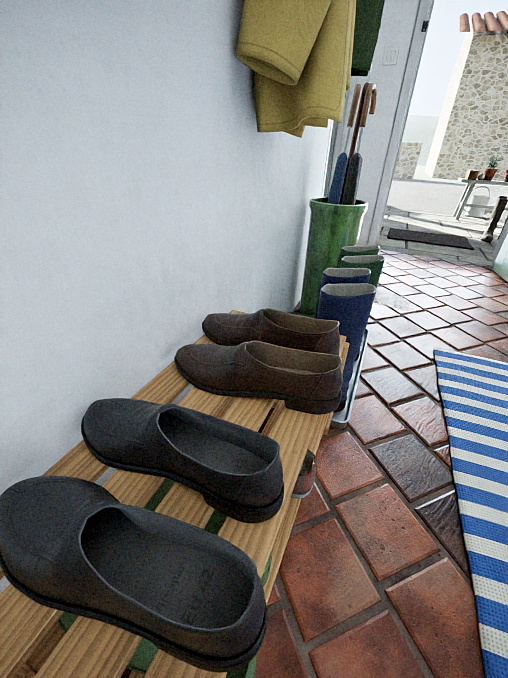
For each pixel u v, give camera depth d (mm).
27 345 328
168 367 538
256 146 701
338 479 692
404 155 10209
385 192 2079
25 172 286
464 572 543
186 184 507
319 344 521
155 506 478
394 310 1464
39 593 249
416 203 4893
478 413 874
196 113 486
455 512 634
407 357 1119
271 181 831
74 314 372
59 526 257
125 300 445
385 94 1836
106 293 410
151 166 427
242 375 458
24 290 311
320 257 1190
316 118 664
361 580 526
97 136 343
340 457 743
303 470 601
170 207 485
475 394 945
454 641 460
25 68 264
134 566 264
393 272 1927
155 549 274
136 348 492
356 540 583
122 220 405
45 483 307
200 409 455
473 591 520
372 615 489
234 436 359
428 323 1358
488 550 564
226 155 596
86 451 385
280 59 497
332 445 772
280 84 612
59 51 285
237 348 472
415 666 436
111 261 405
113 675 220
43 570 238
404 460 740
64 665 223
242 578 251
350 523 609
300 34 492
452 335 1272
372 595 508
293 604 495
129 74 360
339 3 514
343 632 470
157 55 389
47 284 332
